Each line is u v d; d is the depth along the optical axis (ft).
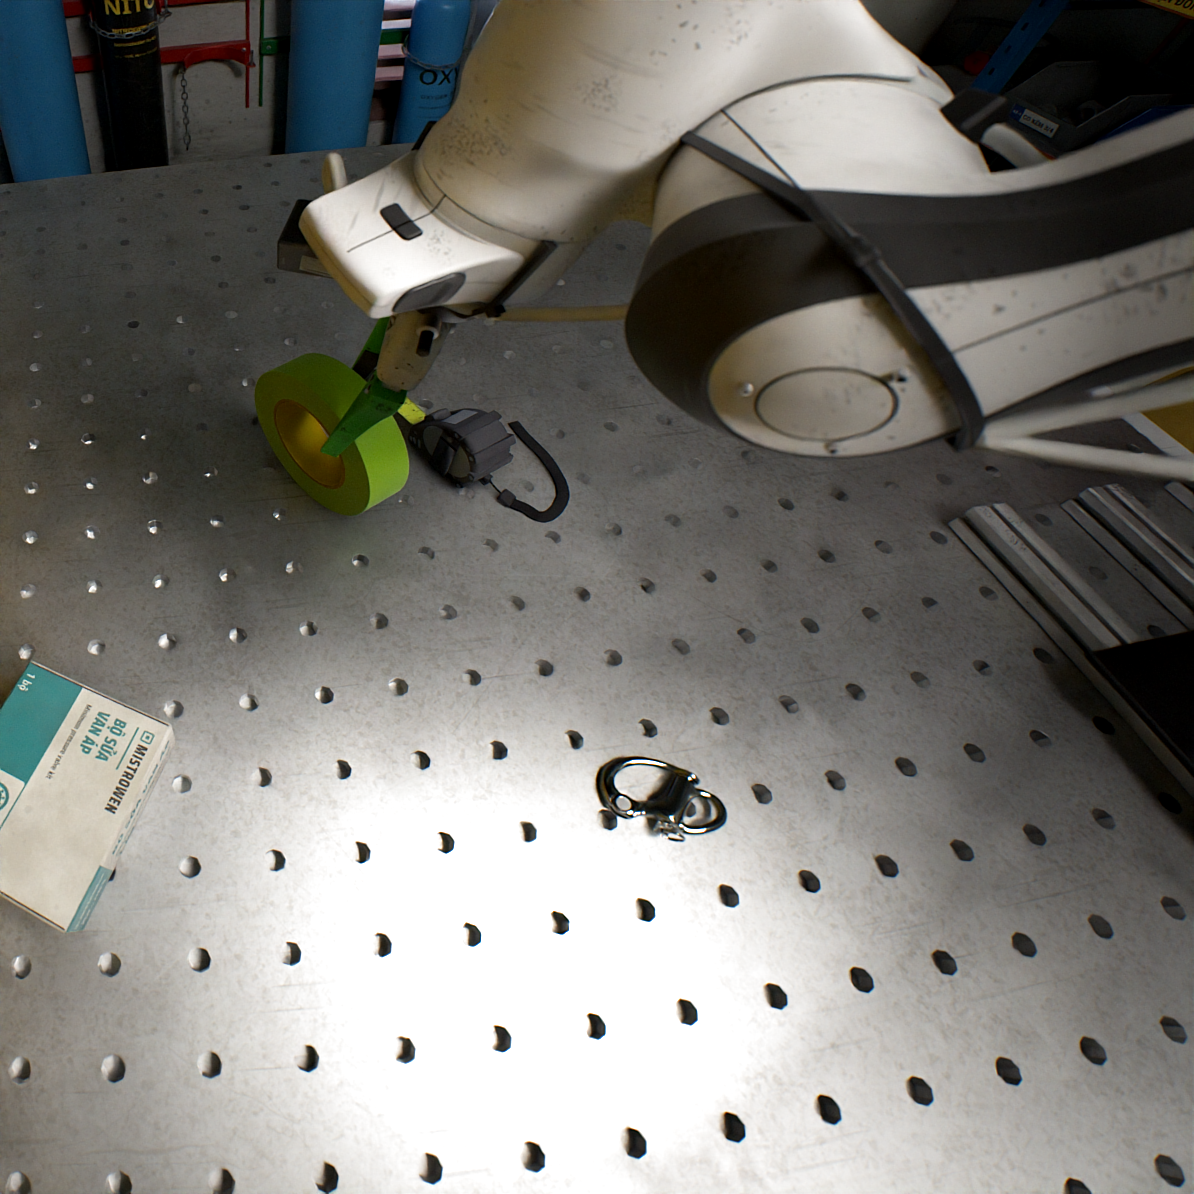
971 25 5.046
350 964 1.123
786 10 0.621
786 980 0.998
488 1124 0.933
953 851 1.103
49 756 1.296
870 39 0.624
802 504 1.643
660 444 1.838
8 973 1.168
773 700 1.330
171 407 2.153
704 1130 0.882
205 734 1.459
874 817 1.144
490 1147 0.912
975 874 1.046
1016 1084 0.840
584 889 1.152
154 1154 0.958
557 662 1.466
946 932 0.997
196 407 2.142
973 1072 0.861
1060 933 0.958
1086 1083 0.818
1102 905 0.970
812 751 1.247
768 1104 0.889
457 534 1.732
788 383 0.558
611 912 1.118
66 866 1.151
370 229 0.983
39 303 2.602
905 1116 0.843
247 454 1.995
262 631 1.615
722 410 0.624
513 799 1.283
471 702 1.433
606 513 1.713
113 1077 1.062
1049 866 1.029
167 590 1.721
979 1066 0.864
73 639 1.653
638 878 1.149
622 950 1.074
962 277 0.459
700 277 0.598
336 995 1.091
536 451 1.870
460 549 1.701
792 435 0.591
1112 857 1.015
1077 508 1.474
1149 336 0.419
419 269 0.937
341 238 0.988
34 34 5.312
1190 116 0.381
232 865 1.267
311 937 1.162
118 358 2.331
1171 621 1.276
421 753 1.388
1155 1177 0.725
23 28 5.253
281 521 1.825
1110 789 1.089
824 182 0.556
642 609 1.521
